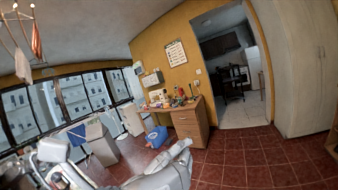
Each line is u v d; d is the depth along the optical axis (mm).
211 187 639
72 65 1709
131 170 1134
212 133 1486
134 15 1253
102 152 1238
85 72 1998
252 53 2169
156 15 1434
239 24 2442
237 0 845
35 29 353
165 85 1892
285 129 660
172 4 1238
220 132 1424
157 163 93
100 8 838
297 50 410
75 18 757
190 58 1475
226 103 2259
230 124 1510
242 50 2498
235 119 1581
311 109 397
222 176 708
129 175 1037
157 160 98
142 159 1348
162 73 1850
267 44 809
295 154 424
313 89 368
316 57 294
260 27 802
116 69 2871
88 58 1921
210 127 1603
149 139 1557
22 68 397
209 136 1441
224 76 2883
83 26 965
